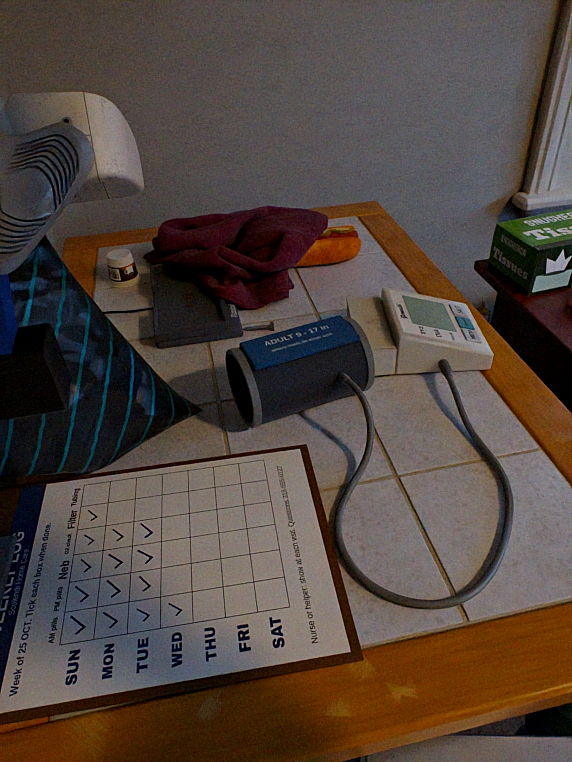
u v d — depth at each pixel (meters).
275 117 1.103
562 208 1.322
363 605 0.462
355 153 1.177
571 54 1.116
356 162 1.188
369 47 1.062
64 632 0.450
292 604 0.461
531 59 1.135
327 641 0.436
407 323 0.680
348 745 0.386
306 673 0.422
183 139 1.093
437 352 0.669
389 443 0.603
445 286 0.853
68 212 1.130
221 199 1.177
